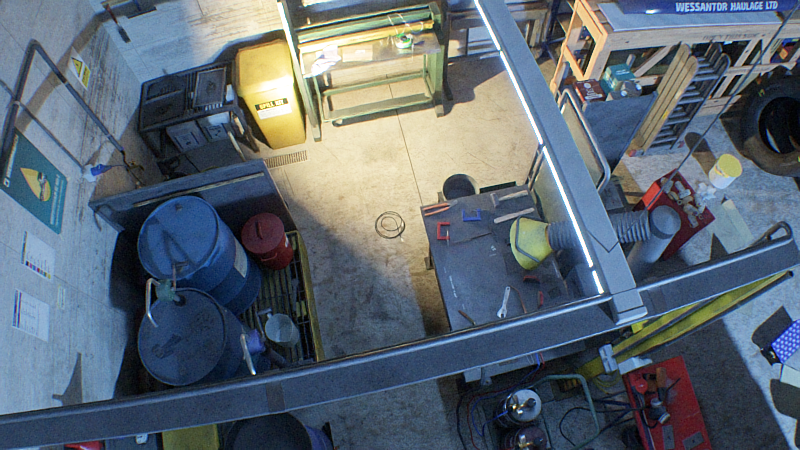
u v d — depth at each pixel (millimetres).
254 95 3811
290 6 3915
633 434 3213
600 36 3375
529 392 2826
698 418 2723
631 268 2653
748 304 3831
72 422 1081
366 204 4318
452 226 3259
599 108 2663
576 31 3844
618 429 3464
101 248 3045
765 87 4087
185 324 2697
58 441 1058
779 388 3497
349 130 4659
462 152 4527
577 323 1178
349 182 4416
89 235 2915
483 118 4690
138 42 3765
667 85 3801
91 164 3085
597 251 1230
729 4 3284
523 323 1163
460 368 1141
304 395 1120
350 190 4381
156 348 2625
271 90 3762
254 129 4699
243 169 3091
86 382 2509
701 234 4131
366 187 4390
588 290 3092
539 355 2888
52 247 2463
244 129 4260
